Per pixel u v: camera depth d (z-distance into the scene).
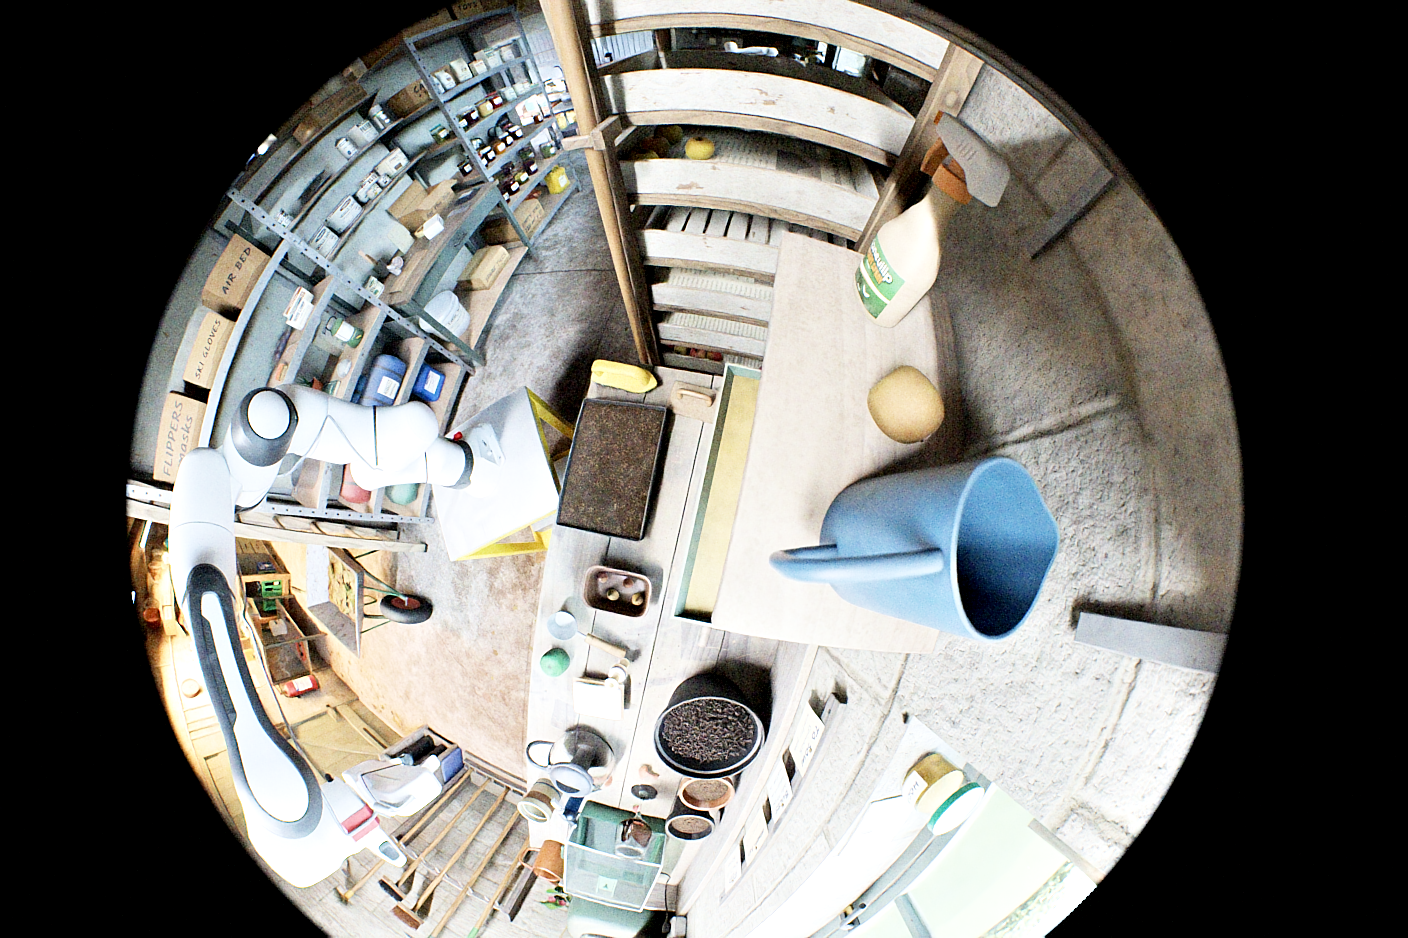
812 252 0.265
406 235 0.862
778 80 0.141
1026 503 0.111
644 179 0.394
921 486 0.137
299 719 0.794
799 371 0.254
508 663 1.534
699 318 1.018
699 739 0.563
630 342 1.638
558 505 0.662
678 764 0.529
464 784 1.345
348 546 0.982
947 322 0.252
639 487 0.668
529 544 1.235
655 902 0.502
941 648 0.224
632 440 0.677
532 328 1.684
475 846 0.900
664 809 0.640
